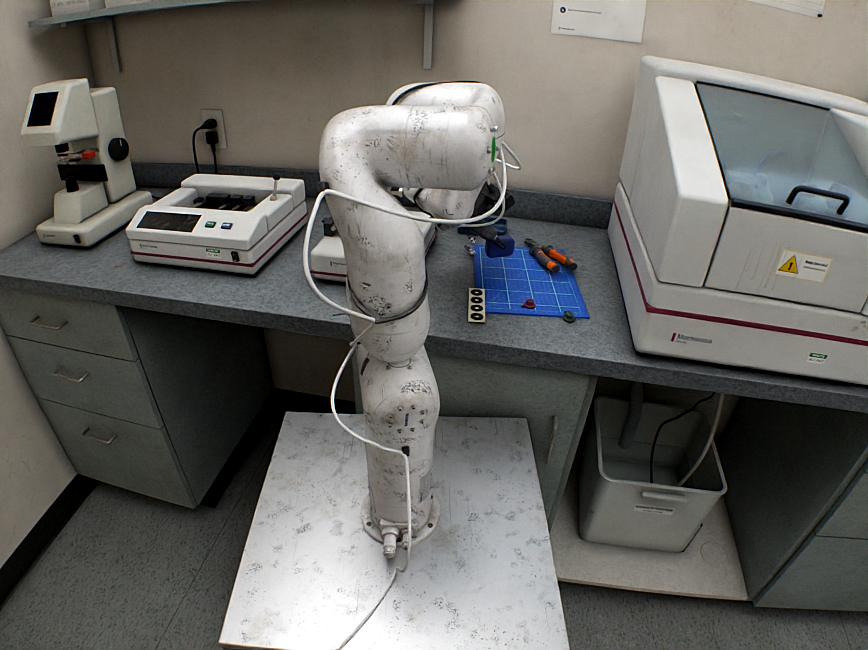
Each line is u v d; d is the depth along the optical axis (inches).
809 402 32.91
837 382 32.91
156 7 40.16
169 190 60.19
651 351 33.83
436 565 28.92
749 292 29.94
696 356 33.29
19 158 46.76
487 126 18.83
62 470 58.93
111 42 51.27
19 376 51.16
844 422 39.44
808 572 44.60
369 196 19.04
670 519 51.65
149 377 48.02
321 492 32.95
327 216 53.47
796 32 38.87
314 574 28.09
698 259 29.54
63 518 59.15
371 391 24.15
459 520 31.57
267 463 70.63
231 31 49.32
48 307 44.22
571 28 43.65
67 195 45.52
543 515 31.98
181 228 41.13
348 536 30.31
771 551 47.46
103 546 57.42
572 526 58.39
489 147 19.05
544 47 45.16
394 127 18.94
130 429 52.20
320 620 25.82
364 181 19.12
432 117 18.77
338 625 25.65
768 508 50.04
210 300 39.15
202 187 47.96
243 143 56.47
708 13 40.11
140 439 52.82
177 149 58.36
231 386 64.69
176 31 50.10
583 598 55.37
